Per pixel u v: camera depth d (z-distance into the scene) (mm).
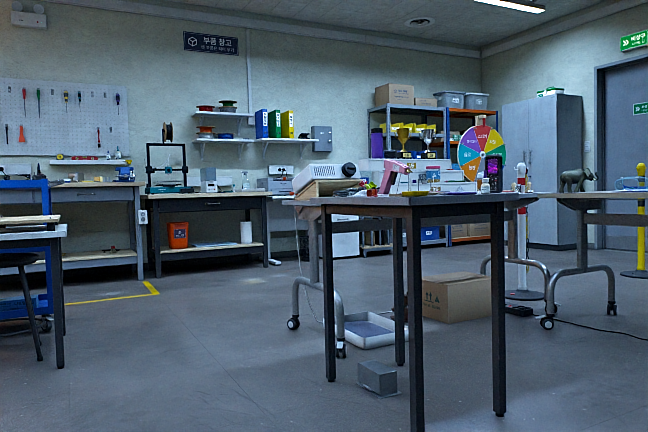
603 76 5668
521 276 3399
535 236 5943
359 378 1942
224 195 4804
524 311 2877
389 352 2319
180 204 4668
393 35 6476
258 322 2926
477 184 2972
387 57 6442
